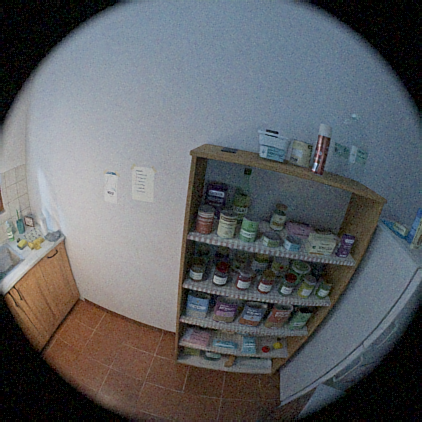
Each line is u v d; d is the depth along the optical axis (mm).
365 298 779
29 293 992
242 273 1005
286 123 980
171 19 796
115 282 1585
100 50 894
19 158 1192
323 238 899
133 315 1738
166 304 1583
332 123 932
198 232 940
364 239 831
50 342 1146
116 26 814
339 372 695
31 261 1050
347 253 885
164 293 1532
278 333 1118
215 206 1064
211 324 1154
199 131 1059
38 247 1197
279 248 918
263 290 1020
